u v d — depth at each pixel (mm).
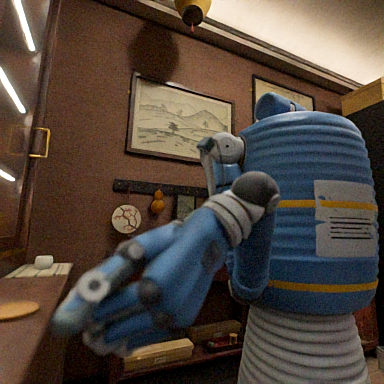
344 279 606
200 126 1812
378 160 1979
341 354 627
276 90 2206
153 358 1187
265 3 1831
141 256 267
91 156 1470
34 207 1311
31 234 1289
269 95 879
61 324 202
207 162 365
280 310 684
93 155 1475
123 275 252
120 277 249
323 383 603
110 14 1645
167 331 277
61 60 1472
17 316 318
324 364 610
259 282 544
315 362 614
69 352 1288
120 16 1673
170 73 1777
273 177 668
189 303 276
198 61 1897
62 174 1390
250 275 522
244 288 572
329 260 601
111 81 1584
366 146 2078
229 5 1857
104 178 1484
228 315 1707
